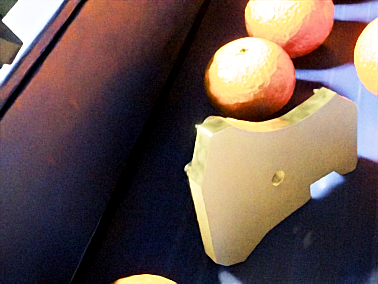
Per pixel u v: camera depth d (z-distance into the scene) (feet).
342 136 0.889
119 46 1.091
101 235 1.058
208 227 0.804
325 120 0.848
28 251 0.839
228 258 0.856
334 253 0.844
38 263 0.859
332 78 1.136
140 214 1.024
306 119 0.823
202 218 0.809
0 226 0.785
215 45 1.354
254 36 1.177
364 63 0.973
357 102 1.064
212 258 0.850
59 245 0.908
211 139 0.733
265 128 0.794
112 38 1.067
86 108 0.984
